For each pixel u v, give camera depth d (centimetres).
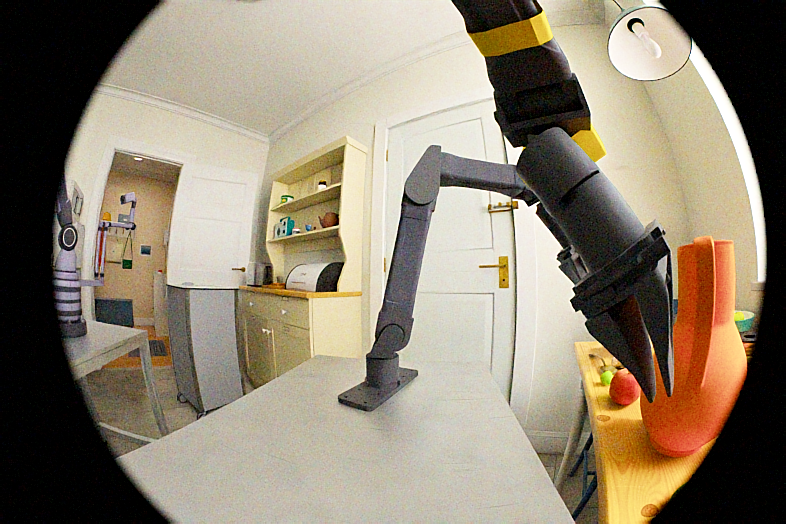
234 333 137.4
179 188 175.6
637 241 11.3
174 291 114.5
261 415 28.6
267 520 10.4
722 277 10.7
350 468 20.6
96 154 86.3
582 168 14.3
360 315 163.5
